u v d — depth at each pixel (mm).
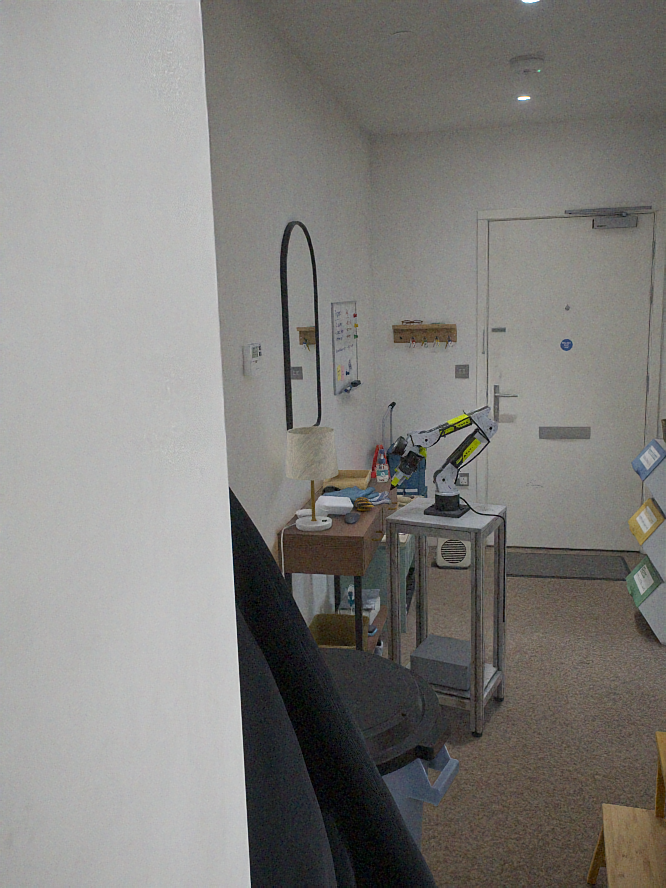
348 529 2946
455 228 4871
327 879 814
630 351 4788
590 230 4710
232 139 2478
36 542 284
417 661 3131
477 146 4756
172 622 400
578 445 4956
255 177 2705
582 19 2864
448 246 4900
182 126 405
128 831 356
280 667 810
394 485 2999
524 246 4806
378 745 1704
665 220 4596
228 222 2450
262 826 730
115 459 340
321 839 820
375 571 3913
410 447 2985
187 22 411
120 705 347
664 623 3711
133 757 359
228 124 2442
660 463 3583
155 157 375
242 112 2568
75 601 310
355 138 4428
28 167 277
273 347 2931
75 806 311
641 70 3580
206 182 438
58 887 300
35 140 281
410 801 1781
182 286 407
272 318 2915
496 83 3720
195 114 422
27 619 279
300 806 789
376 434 5221
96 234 322
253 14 2667
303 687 813
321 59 3247
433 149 4813
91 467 320
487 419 2985
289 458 2903
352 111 4200
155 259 376
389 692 1879
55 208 293
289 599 799
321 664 820
